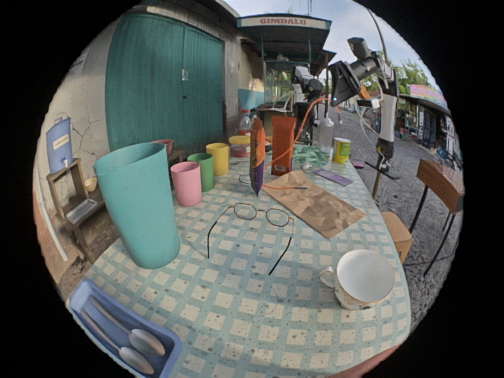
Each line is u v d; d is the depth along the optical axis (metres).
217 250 0.344
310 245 0.352
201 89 2.957
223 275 0.292
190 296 0.251
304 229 0.397
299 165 0.742
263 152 0.464
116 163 0.283
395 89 0.496
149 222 0.252
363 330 0.174
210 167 0.525
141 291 0.244
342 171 0.696
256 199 0.510
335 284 0.213
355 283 0.245
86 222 1.193
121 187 0.203
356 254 0.253
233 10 2.103
